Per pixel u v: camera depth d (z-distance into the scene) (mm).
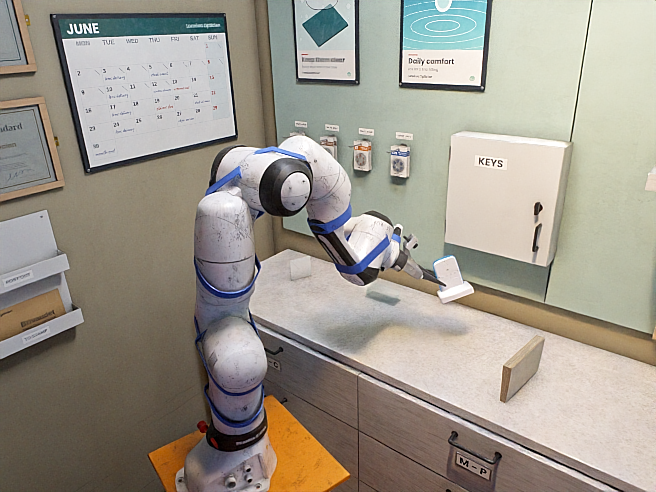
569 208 1302
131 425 1793
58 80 1337
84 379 1604
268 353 1611
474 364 1345
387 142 1594
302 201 868
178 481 1074
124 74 1463
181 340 1885
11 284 1309
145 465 1887
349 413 1446
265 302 1692
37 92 1303
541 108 1264
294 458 1129
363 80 1574
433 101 1447
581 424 1129
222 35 1697
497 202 1341
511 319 1545
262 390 1049
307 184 868
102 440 1711
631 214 1212
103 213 1526
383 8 1449
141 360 1762
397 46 1461
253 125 1916
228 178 879
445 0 1319
